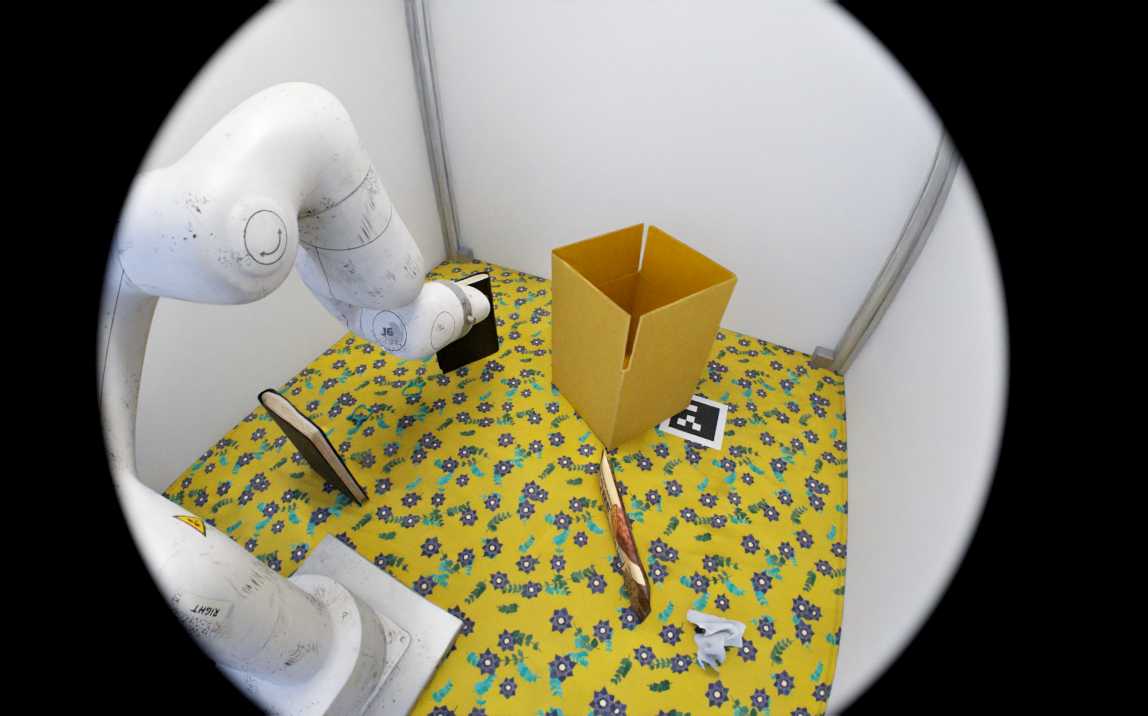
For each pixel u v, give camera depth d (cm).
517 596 42.0
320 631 28.5
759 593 41.7
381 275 31.7
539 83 61.7
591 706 34.4
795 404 61.7
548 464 54.1
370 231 28.6
